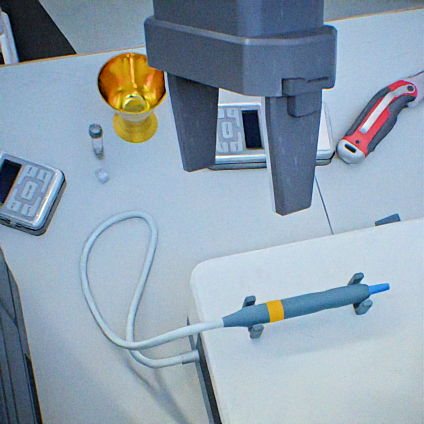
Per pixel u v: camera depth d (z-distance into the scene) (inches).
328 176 27.49
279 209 14.26
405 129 28.54
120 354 24.49
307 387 19.89
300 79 12.58
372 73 29.11
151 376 24.41
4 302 20.49
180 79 15.58
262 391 19.70
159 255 25.70
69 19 69.26
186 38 13.75
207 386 21.78
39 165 25.32
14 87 26.91
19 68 27.17
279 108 13.15
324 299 19.89
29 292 24.72
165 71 14.75
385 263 21.29
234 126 26.75
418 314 20.95
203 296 20.28
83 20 69.43
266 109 13.22
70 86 27.22
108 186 26.23
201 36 13.34
